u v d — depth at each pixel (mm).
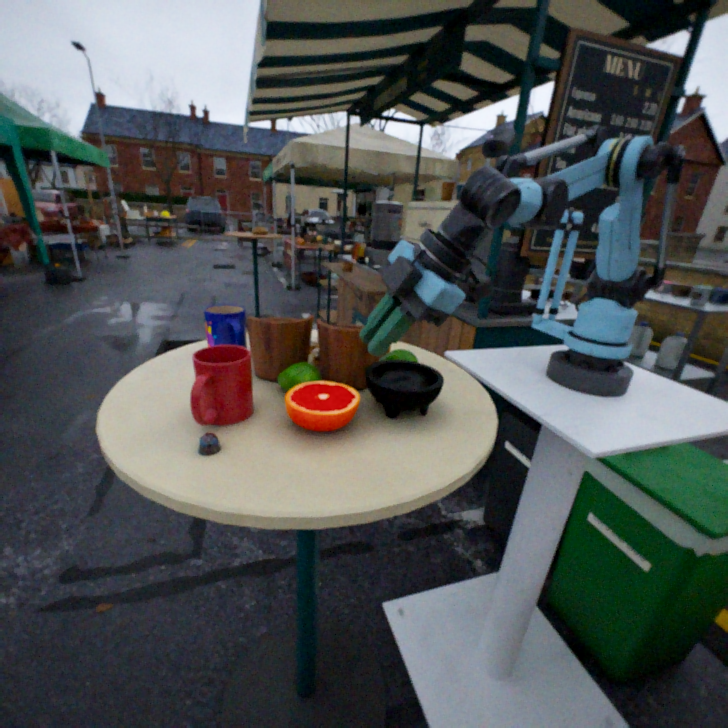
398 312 454
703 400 765
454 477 470
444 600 1389
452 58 1737
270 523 397
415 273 410
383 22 1625
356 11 1486
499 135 948
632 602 1091
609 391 745
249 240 13583
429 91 2939
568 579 1315
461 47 1667
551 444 853
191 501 406
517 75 2378
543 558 954
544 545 936
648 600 1044
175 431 523
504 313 1811
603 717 1085
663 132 1588
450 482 463
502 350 986
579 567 1264
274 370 677
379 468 474
